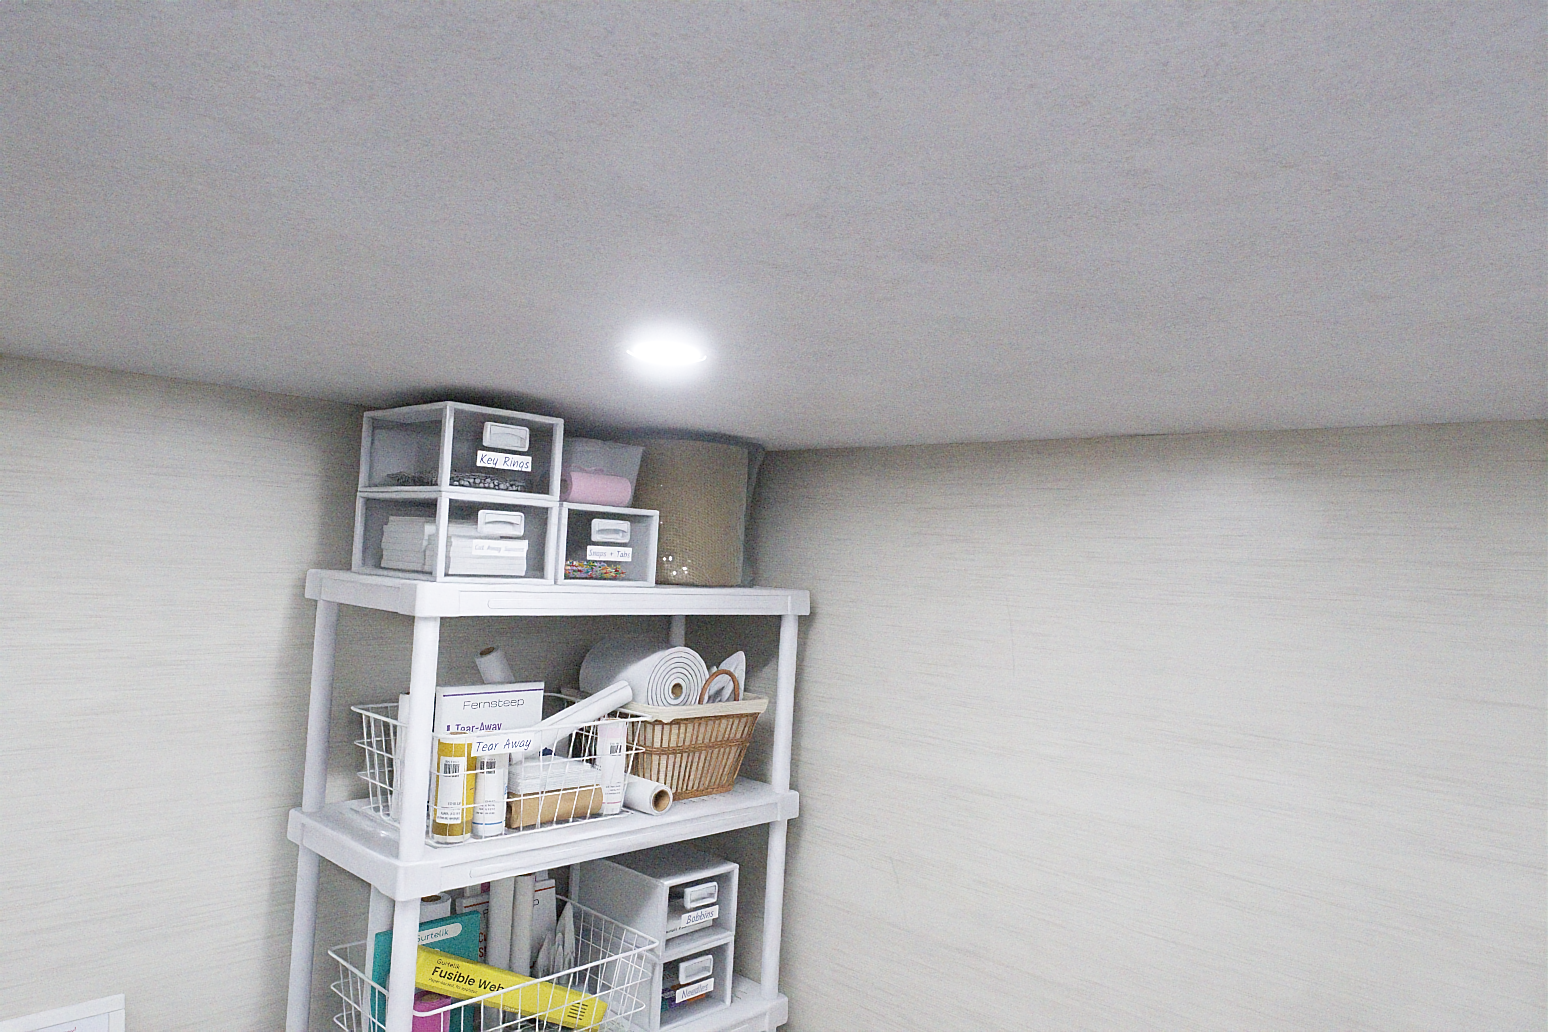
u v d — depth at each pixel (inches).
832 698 89.94
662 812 77.86
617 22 19.32
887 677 86.02
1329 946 62.06
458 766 67.26
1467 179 24.45
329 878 78.23
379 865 64.47
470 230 32.88
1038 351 46.36
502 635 88.69
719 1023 81.82
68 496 65.93
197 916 71.66
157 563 69.62
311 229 33.73
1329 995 61.88
